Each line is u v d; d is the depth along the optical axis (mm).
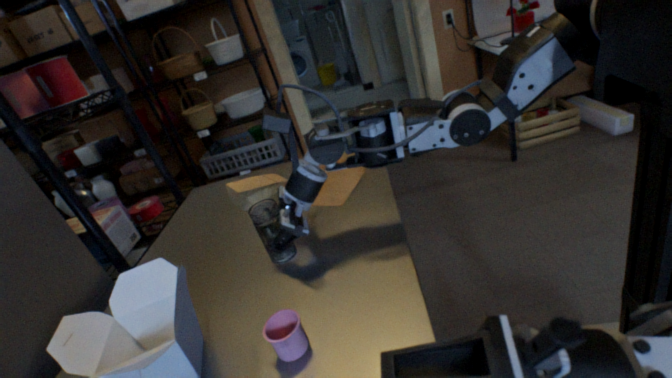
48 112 766
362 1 4442
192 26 2488
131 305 493
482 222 1910
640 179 410
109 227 843
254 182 886
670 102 297
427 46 2528
